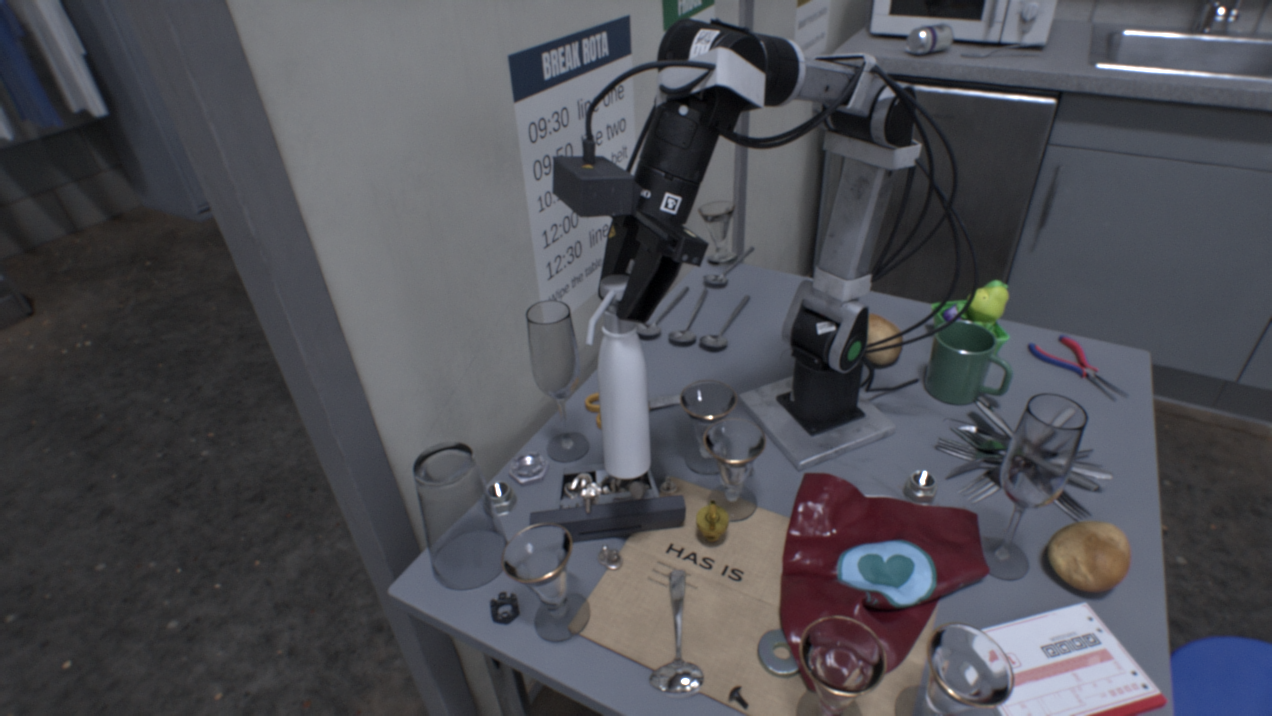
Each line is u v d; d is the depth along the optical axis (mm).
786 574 772
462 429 955
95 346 2501
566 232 1063
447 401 913
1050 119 1765
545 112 946
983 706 554
